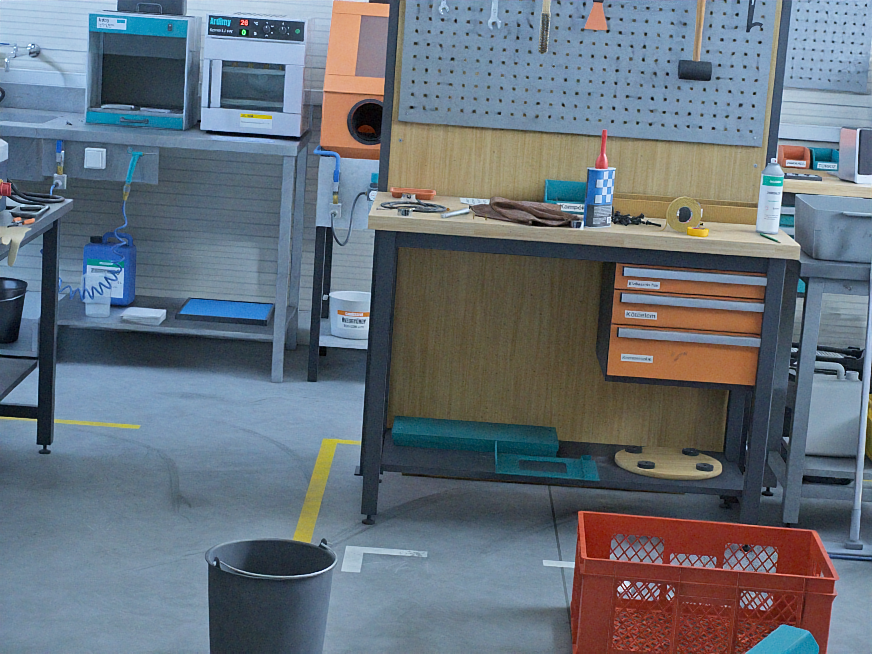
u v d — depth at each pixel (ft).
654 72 18.996
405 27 18.902
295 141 23.639
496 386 19.623
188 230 25.953
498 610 16.014
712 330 19.118
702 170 19.169
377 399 17.915
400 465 18.200
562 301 19.445
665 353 17.868
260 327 24.122
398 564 17.037
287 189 23.311
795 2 25.169
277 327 23.634
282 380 23.935
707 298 17.753
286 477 19.575
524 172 19.207
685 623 15.958
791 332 19.809
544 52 18.802
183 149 25.745
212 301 25.261
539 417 19.675
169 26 23.668
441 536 17.950
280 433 21.325
